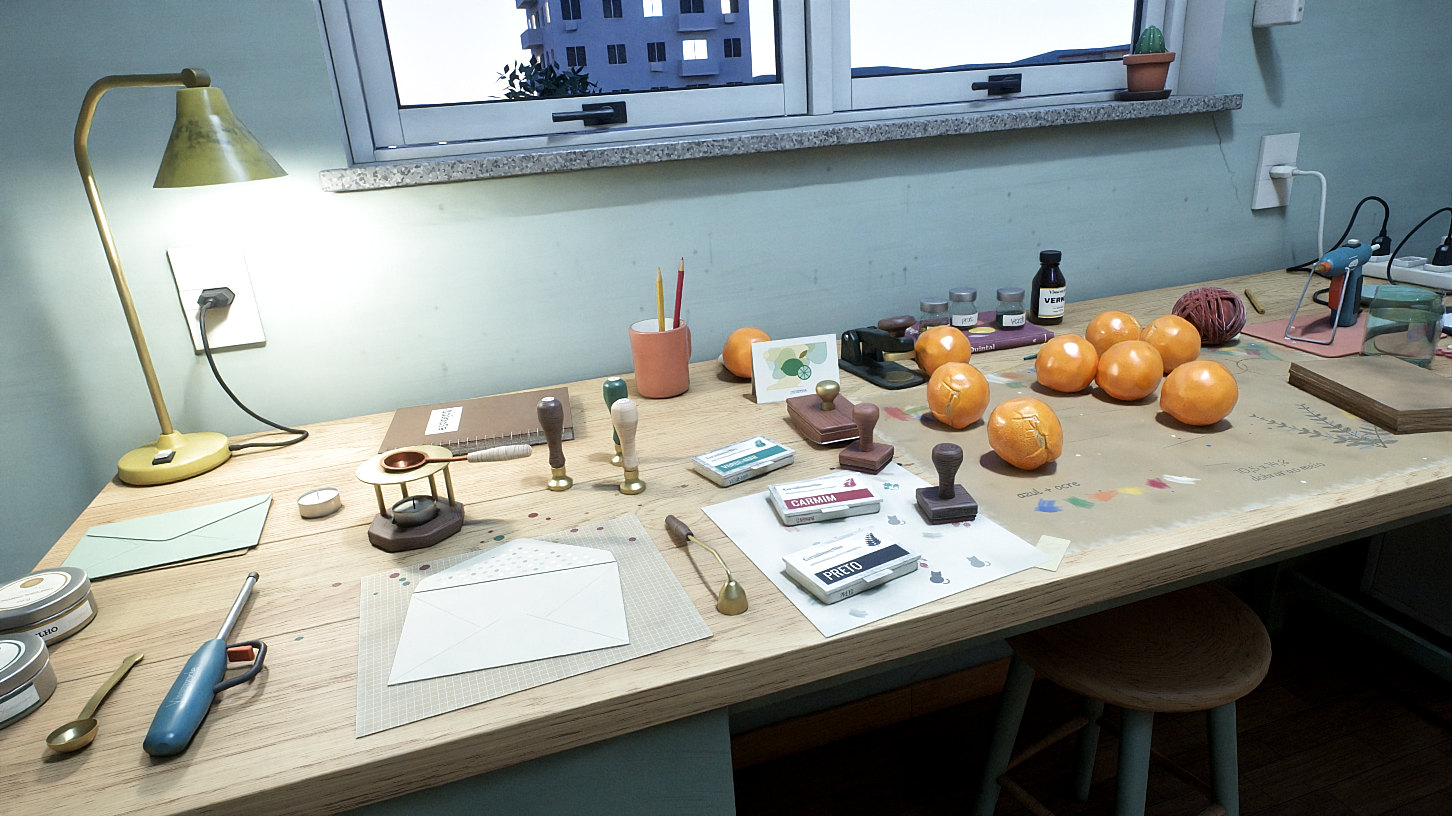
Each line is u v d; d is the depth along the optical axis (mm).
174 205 963
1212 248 1456
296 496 863
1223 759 1073
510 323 1123
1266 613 1697
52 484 1013
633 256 1146
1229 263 1479
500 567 698
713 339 1220
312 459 955
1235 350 1098
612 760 576
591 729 544
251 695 567
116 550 768
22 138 901
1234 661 955
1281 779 1380
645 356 1047
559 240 1109
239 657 591
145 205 954
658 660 573
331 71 1009
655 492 818
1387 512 732
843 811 1377
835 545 671
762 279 1215
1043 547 675
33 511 1015
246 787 488
